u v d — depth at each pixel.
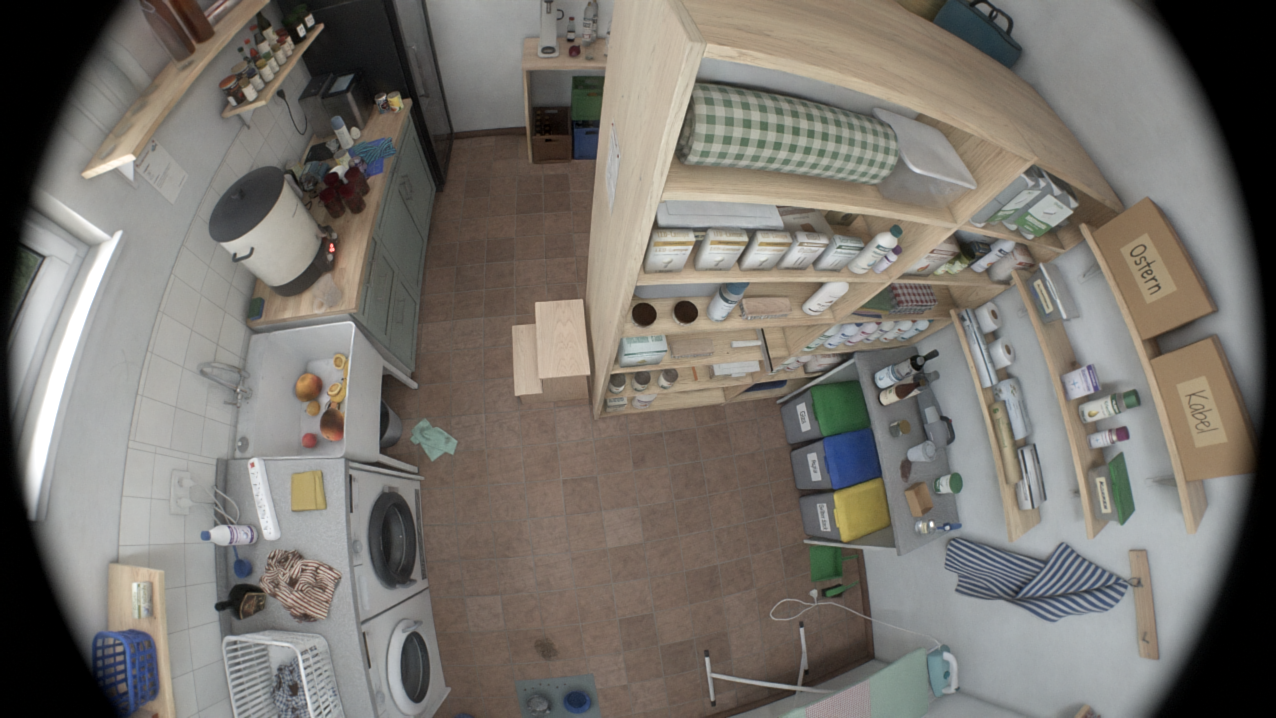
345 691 0.863
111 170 0.515
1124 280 0.600
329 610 0.961
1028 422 1.065
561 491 2.099
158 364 0.754
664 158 0.530
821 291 1.152
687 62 0.381
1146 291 0.541
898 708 1.103
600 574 1.971
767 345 1.593
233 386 1.093
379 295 1.674
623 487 2.157
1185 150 0.432
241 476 1.039
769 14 0.434
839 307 1.248
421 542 1.825
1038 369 1.063
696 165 0.634
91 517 0.449
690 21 0.377
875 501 1.880
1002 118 0.522
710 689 1.781
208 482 0.926
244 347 1.225
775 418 2.437
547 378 1.805
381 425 2.044
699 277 0.887
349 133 1.666
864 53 0.448
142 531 0.597
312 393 1.461
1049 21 0.676
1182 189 0.467
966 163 0.672
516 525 1.996
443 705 1.549
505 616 1.809
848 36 0.466
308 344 1.446
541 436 2.187
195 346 0.933
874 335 1.604
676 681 1.798
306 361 1.561
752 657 1.894
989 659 1.102
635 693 1.745
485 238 2.578
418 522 1.841
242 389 1.139
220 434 1.033
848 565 2.159
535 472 2.113
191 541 0.780
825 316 1.278
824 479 1.979
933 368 1.625
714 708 1.754
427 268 2.438
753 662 1.883
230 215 0.909
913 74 0.466
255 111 1.119
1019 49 0.788
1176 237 0.471
